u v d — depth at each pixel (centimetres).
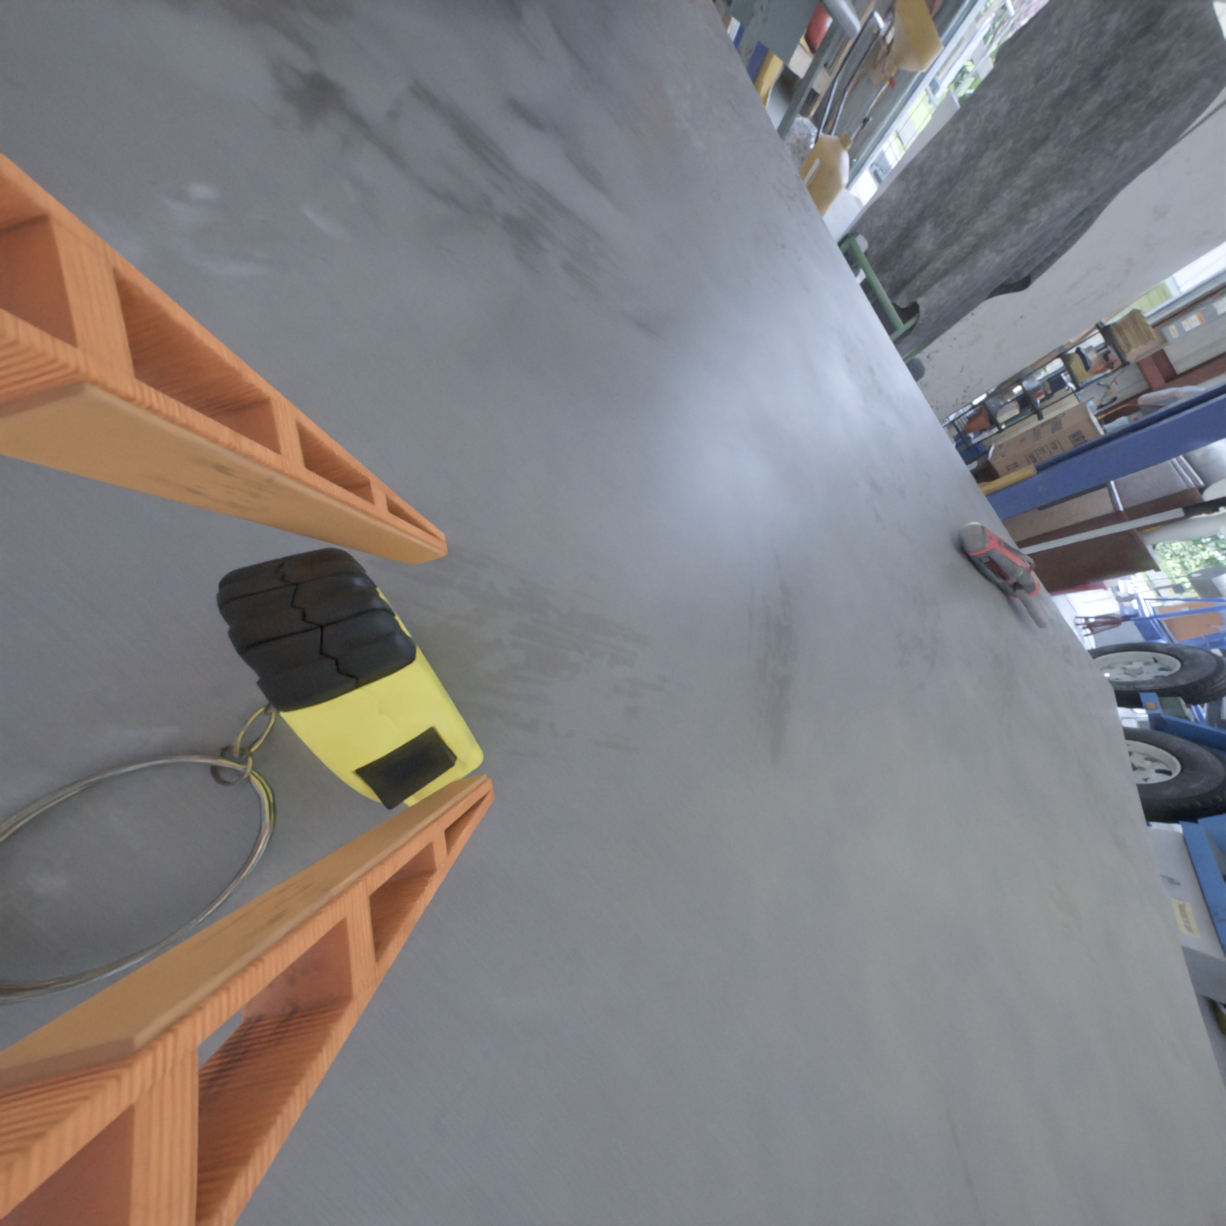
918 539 26.4
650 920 8.9
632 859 9.1
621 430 13.4
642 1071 8.0
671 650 11.7
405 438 9.2
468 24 15.4
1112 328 221.7
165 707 6.0
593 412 12.9
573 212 15.7
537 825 8.2
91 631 5.9
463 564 9.0
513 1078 6.9
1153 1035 20.8
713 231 22.7
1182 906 172.5
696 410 16.4
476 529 9.5
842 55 394.0
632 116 21.0
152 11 9.2
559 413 12.1
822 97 418.3
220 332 7.9
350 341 9.2
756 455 18.1
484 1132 6.6
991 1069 13.7
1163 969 24.4
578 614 10.3
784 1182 8.9
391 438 9.0
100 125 8.0
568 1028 7.5
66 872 5.3
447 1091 6.5
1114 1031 18.9
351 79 11.6
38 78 7.8
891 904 13.6
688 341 17.7
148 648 6.1
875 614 19.7
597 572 11.0
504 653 8.9
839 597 18.3
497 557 9.5
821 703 15.0
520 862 7.9
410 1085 6.3
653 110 22.7
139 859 5.6
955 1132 12.0
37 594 5.8
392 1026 6.3
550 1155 6.9
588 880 8.4
